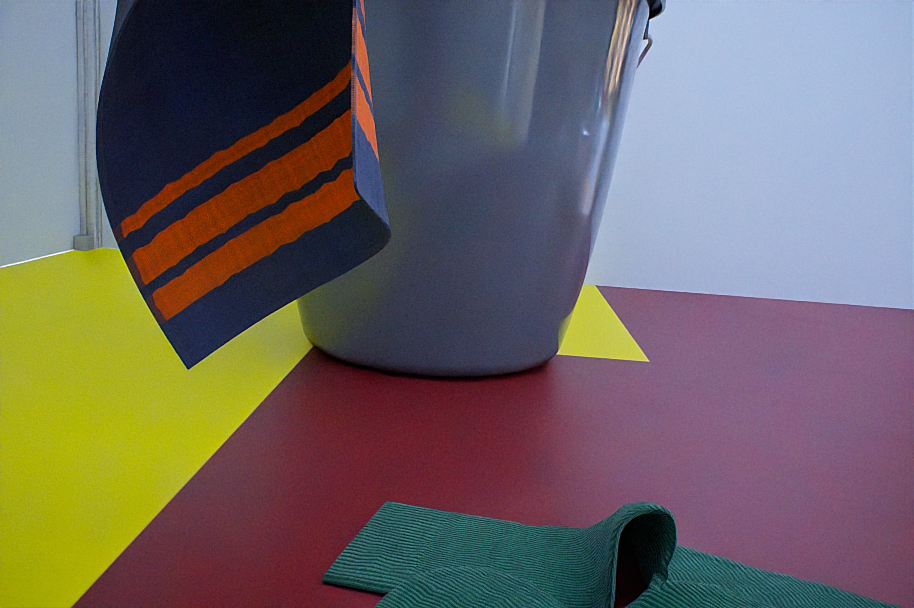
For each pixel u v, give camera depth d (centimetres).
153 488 37.6
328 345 59.9
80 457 40.5
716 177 102.7
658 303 95.7
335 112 37.3
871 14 98.3
